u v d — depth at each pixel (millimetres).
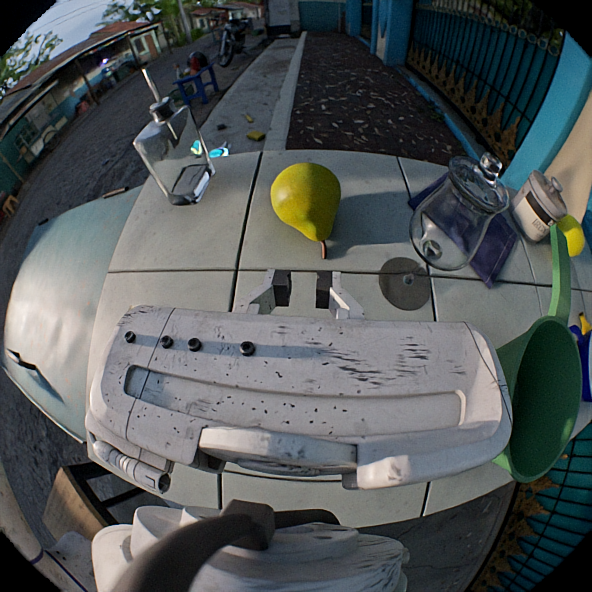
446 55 766
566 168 265
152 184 310
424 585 370
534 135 334
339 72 1335
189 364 91
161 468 67
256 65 2006
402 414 75
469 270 227
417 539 585
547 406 116
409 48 1166
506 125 591
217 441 60
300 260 242
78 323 249
